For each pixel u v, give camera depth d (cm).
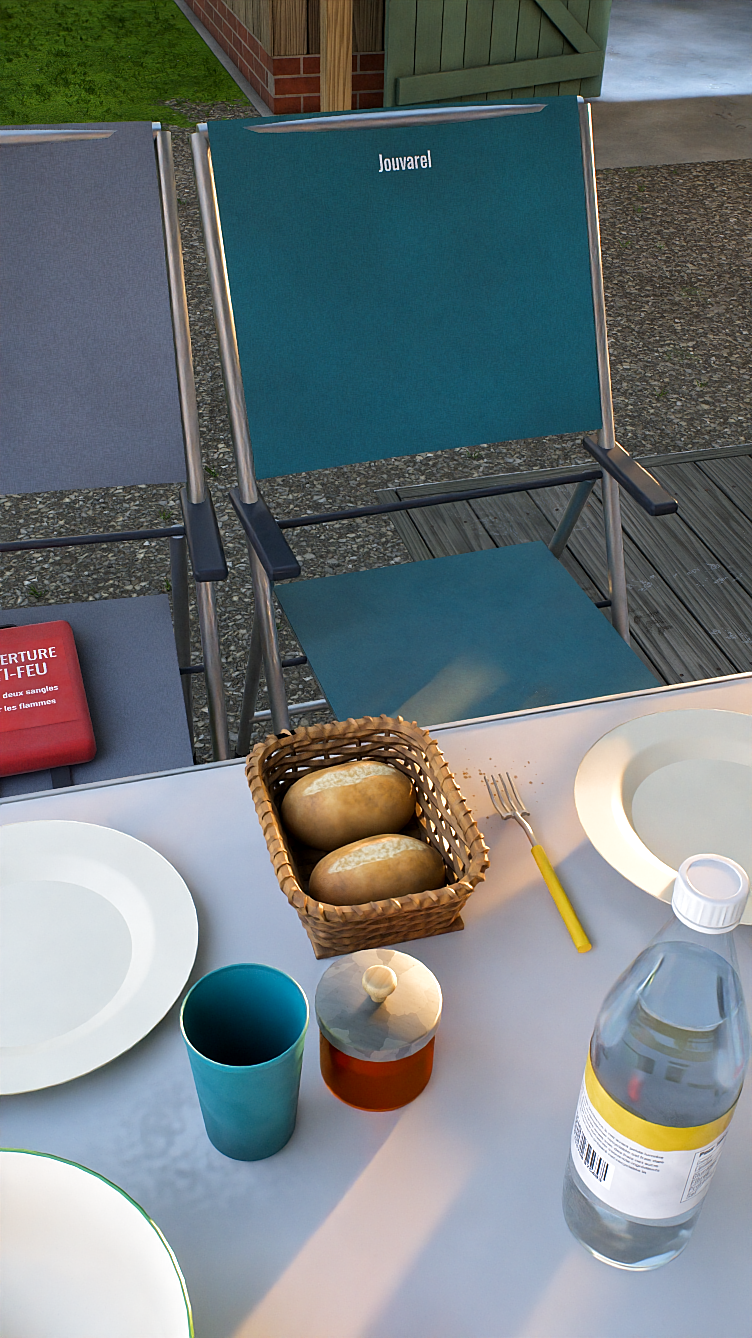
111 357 156.1
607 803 106.9
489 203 163.9
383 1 508.2
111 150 150.7
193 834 105.5
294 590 178.7
